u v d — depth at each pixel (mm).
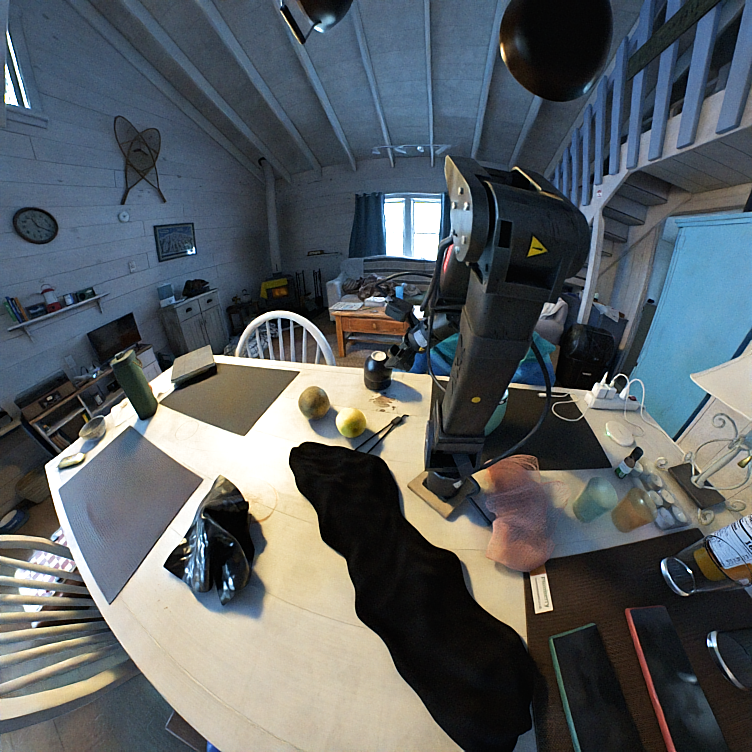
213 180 2017
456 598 174
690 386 384
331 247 3690
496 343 156
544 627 119
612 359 1770
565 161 1276
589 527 214
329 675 106
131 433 407
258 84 1061
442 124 1803
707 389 139
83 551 130
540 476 330
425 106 1548
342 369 703
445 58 876
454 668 97
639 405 424
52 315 685
